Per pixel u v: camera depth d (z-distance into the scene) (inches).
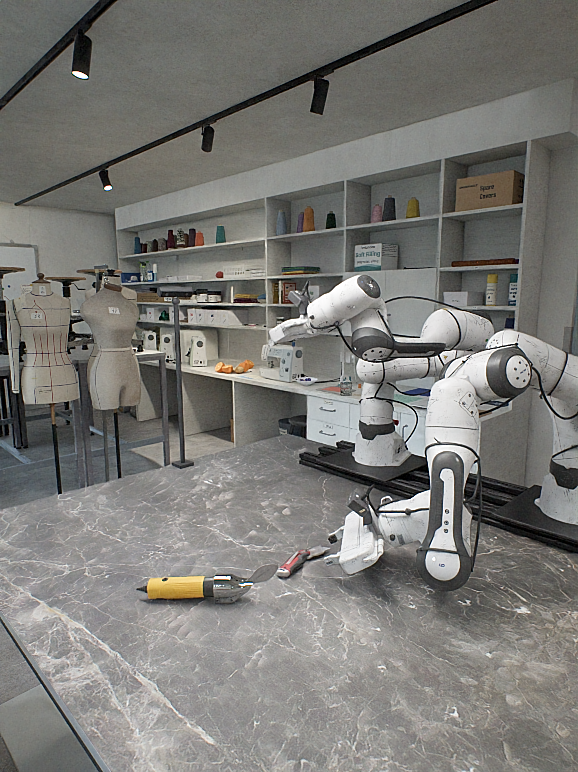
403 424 127.30
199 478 67.41
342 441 78.73
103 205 249.54
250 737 27.77
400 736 27.79
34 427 223.71
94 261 272.35
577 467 48.93
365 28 85.67
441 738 27.65
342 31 86.60
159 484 65.32
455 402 40.96
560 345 124.58
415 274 136.66
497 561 46.02
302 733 28.01
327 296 50.15
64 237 260.25
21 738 55.25
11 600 40.44
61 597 40.81
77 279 176.13
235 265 194.76
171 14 81.15
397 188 151.23
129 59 96.44
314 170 158.88
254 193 180.39
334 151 152.28
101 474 163.95
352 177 148.68
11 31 86.10
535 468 132.70
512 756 26.55
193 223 229.43
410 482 61.25
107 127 134.99
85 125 133.34
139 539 50.52
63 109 121.92
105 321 117.06
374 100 117.21
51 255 256.96
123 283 261.60
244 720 28.88
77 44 82.80
